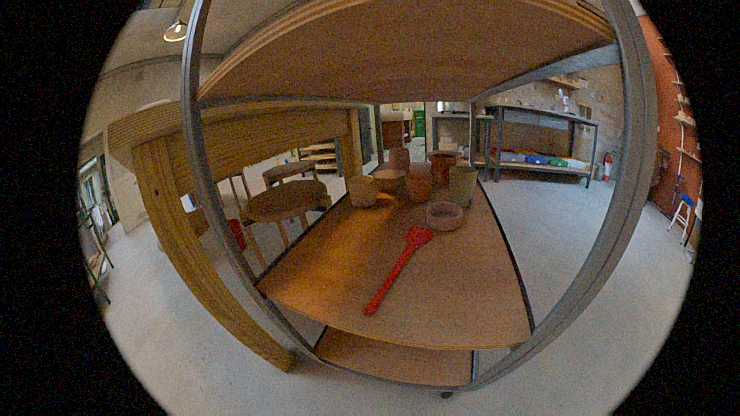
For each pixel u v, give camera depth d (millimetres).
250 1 1274
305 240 354
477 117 1602
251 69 107
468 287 225
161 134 124
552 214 1115
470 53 132
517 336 137
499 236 320
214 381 188
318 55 124
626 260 426
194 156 131
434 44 120
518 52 104
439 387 266
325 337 395
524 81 186
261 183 2395
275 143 445
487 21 69
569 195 1360
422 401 295
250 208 515
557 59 84
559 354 278
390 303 216
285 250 314
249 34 2208
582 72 1267
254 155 379
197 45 91
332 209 486
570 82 1328
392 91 407
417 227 367
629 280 309
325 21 72
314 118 603
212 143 259
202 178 141
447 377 273
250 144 362
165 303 368
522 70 150
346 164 932
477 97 464
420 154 3258
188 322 367
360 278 261
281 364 352
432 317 190
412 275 261
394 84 314
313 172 1101
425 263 282
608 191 1287
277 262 290
